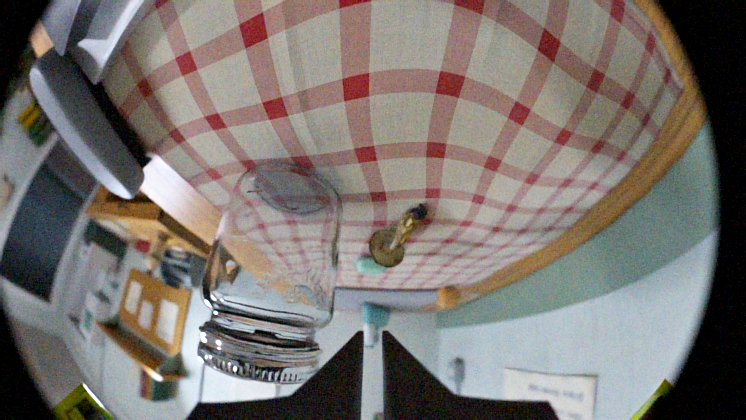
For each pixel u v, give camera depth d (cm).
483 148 10.5
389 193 14.9
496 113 8.5
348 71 7.8
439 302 38.1
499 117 8.6
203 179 14.7
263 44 6.7
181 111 9.2
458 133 9.9
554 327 25.2
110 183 9.4
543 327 28.3
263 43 6.6
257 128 10.6
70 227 212.1
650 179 7.9
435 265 28.3
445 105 8.7
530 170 11.2
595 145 8.0
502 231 18.7
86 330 72.3
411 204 15.8
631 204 11.8
